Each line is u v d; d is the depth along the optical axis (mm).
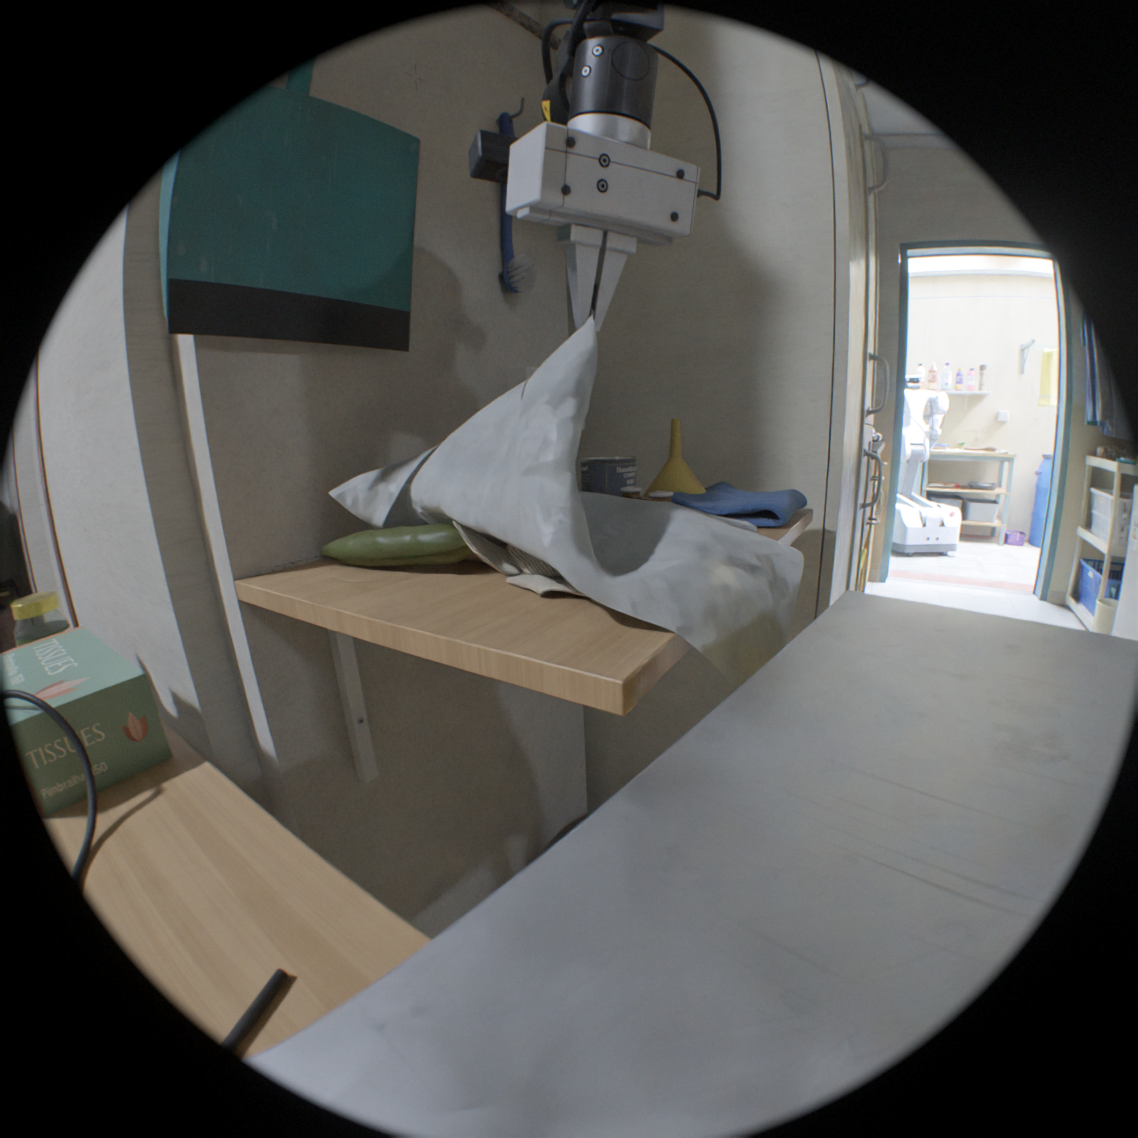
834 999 73
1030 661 181
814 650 206
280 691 477
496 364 680
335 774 539
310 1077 62
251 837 289
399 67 473
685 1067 65
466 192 591
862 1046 64
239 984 194
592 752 1068
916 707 158
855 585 1614
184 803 316
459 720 700
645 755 992
